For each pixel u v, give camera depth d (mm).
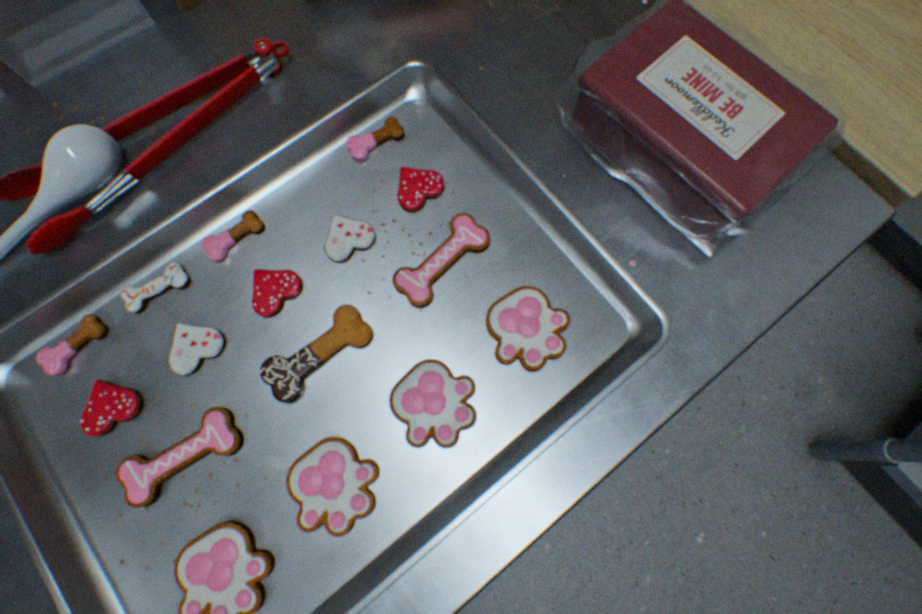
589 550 1187
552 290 418
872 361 1308
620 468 1237
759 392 1287
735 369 1304
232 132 465
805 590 1161
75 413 392
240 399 395
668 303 418
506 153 432
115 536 367
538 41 492
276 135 464
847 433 1258
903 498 1215
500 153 437
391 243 431
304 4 506
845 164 477
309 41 494
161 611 354
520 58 487
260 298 407
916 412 1272
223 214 436
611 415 393
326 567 361
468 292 418
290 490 367
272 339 408
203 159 457
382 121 464
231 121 469
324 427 388
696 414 1273
